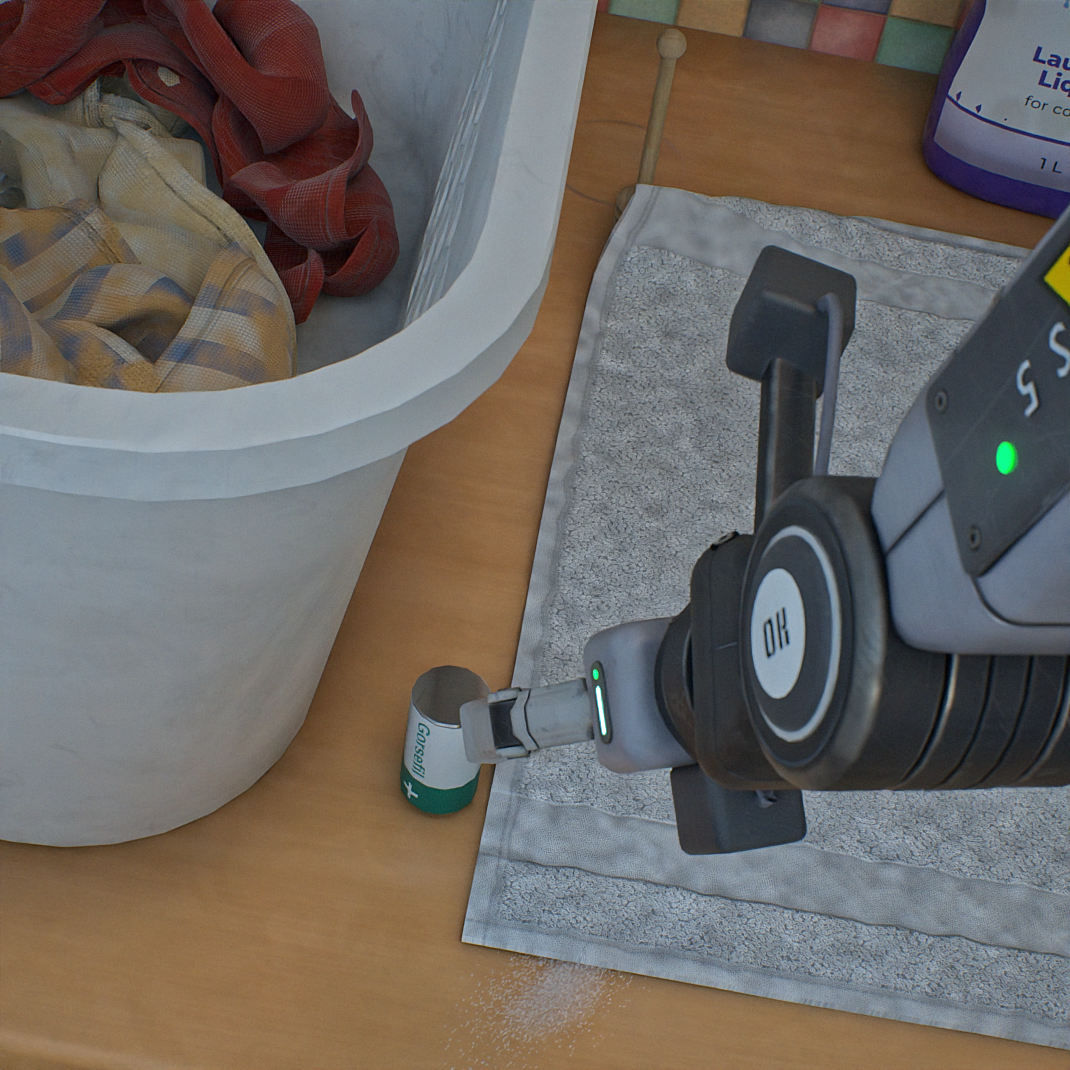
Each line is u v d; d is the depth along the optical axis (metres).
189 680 0.634
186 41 0.936
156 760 0.673
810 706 0.399
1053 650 0.373
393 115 0.986
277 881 0.722
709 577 0.458
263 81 0.904
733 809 0.501
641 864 0.738
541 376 0.898
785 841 0.505
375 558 0.822
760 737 0.423
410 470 0.854
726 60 1.065
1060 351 0.331
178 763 0.681
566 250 0.953
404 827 0.743
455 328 0.538
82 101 0.932
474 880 0.727
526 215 0.570
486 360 0.540
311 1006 0.692
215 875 0.720
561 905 0.724
